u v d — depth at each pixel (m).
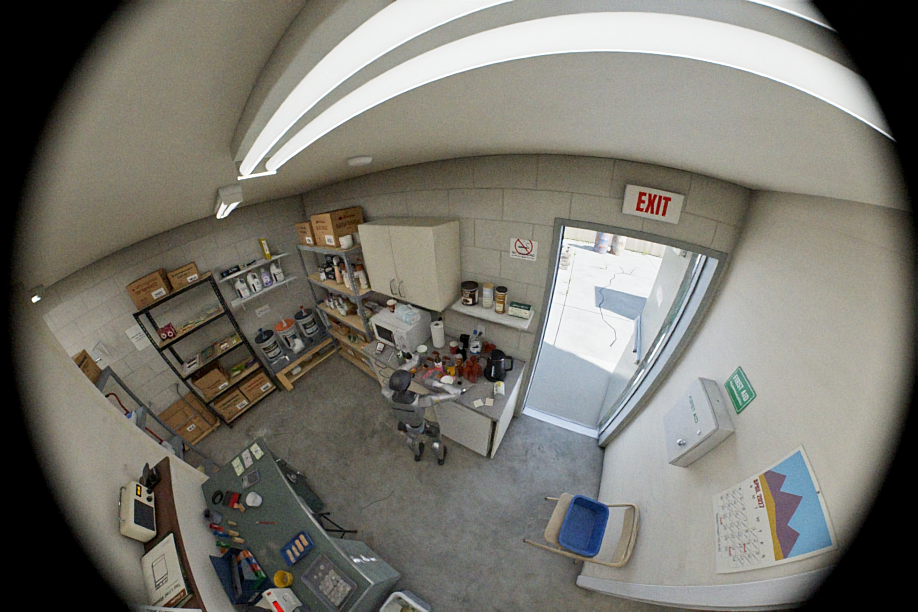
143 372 0.937
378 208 1.760
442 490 1.504
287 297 2.581
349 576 0.529
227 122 0.196
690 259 0.938
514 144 0.799
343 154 0.732
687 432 0.618
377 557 0.894
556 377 2.603
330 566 0.548
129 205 0.226
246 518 0.616
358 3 0.065
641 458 1.017
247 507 0.674
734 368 0.539
